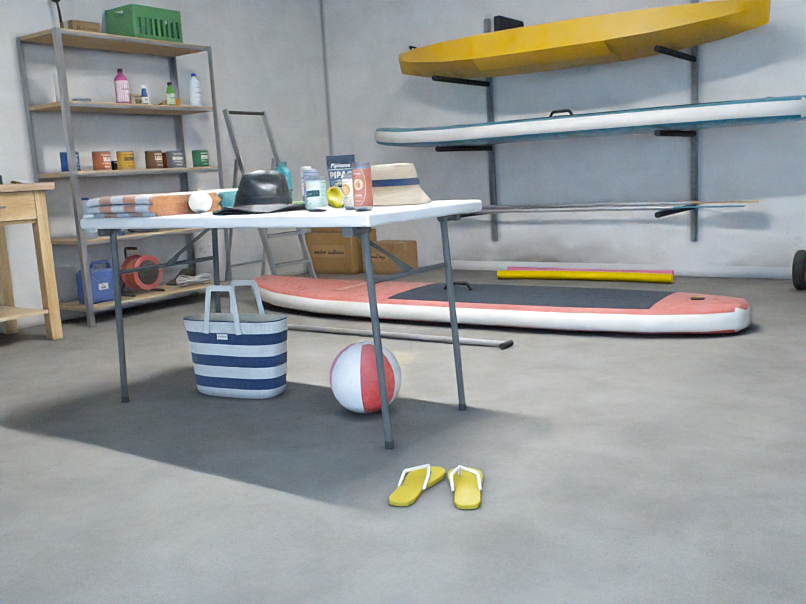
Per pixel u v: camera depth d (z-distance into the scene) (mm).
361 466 2375
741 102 4726
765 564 1683
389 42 6912
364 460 2423
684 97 5602
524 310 4114
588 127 5169
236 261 6574
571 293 4371
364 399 2779
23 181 5068
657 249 5884
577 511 1988
